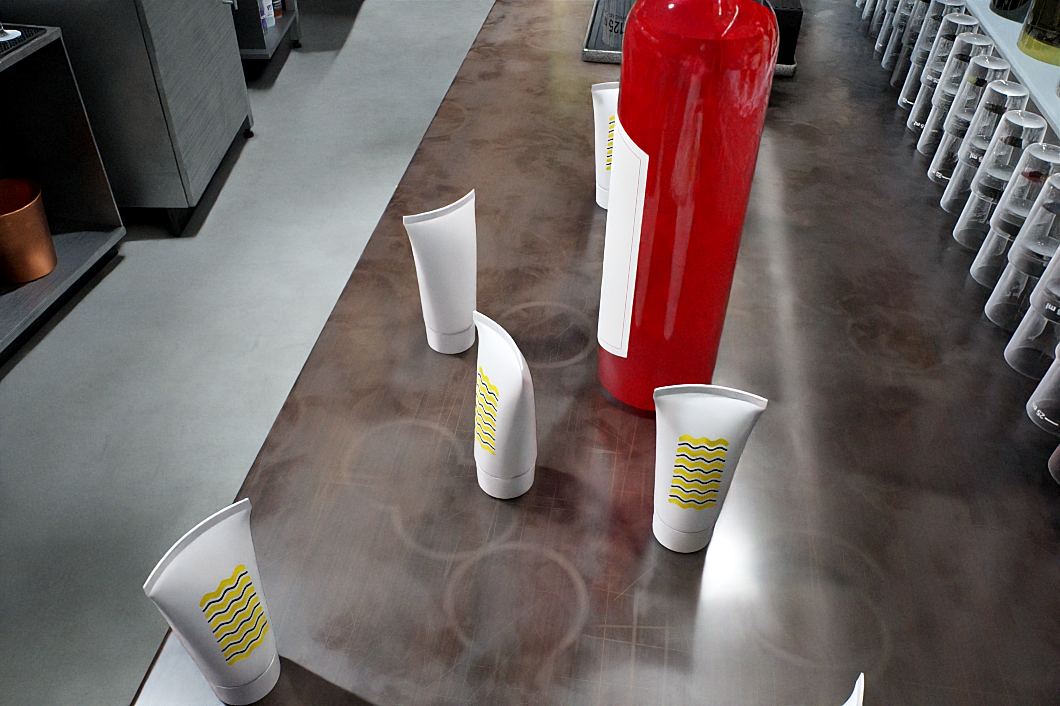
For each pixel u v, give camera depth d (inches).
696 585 17.55
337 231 100.59
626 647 16.47
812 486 19.60
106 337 85.44
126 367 82.12
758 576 17.74
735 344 23.38
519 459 18.29
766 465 20.07
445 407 21.35
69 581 63.88
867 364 22.84
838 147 32.23
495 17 41.94
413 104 126.72
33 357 82.98
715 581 17.63
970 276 26.02
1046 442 20.75
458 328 22.29
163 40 87.08
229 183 108.66
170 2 88.55
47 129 87.24
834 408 21.55
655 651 16.41
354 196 106.63
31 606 62.16
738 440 16.26
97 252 90.10
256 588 14.43
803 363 22.83
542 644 16.49
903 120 34.14
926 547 18.34
